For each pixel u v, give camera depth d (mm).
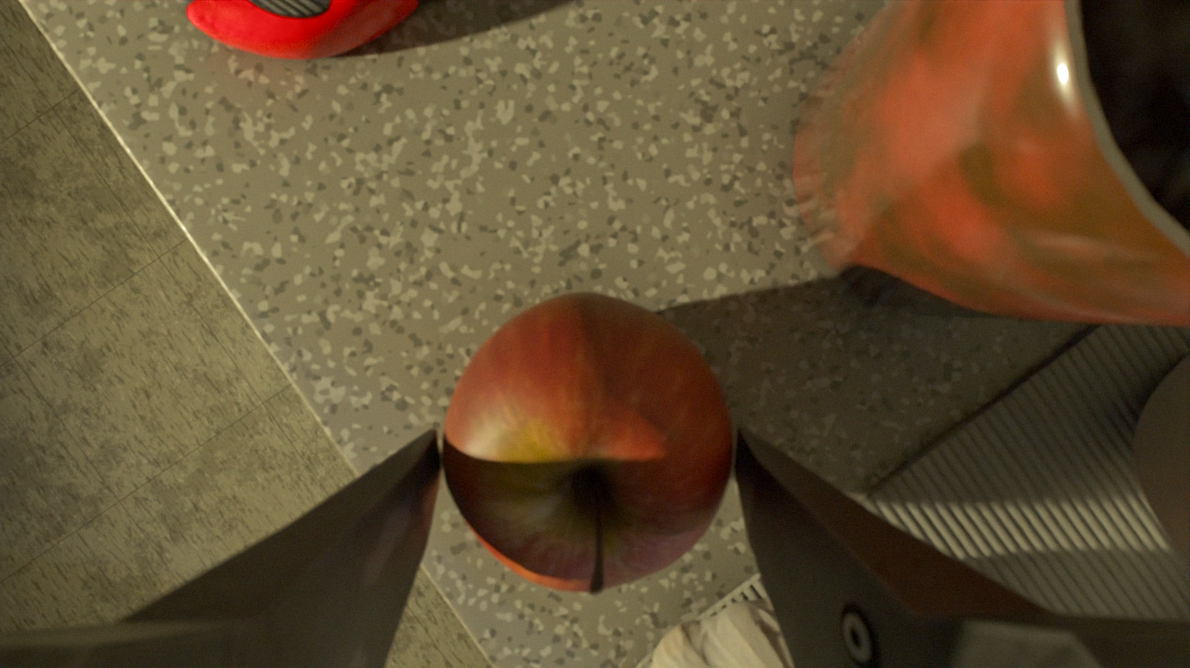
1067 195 77
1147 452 139
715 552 169
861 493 169
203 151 162
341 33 149
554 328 113
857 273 151
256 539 1081
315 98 162
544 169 164
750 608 145
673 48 163
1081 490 167
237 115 162
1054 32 71
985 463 166
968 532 167
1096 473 167
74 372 1062
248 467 1075
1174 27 129
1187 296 77
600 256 165
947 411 169
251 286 164
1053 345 168
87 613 1081
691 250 165
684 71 163
